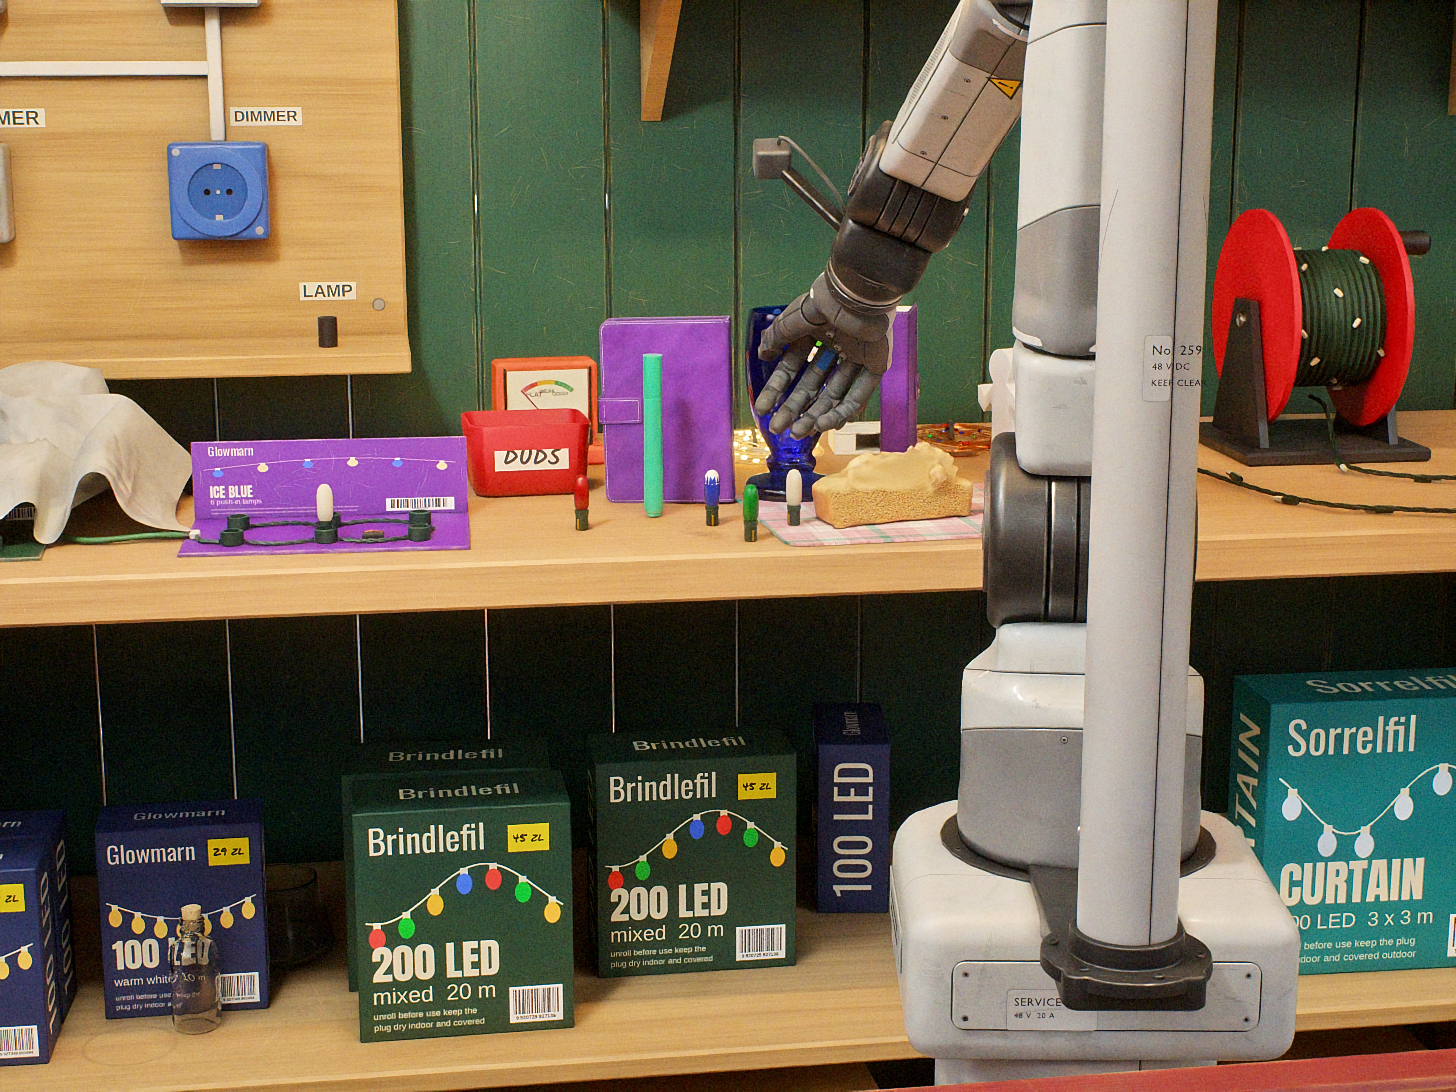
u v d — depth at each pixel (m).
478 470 1.862
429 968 1.814
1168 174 1.096
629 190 2.136
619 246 2.146
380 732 2.209
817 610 2.250
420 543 1.690
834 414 1.747
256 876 1.857
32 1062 1.780
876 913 2.085
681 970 1.952
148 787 2.185
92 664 2.152
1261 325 2.037
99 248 2.034
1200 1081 0.533
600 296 2.152
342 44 2.028
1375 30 2.211
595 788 1.906
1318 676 1.971
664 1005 1.888
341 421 2.139
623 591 1.662
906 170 1.521
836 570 1.683
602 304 2.154
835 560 1.681
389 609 1.638
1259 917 1.277
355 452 1.780
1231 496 1.872
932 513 1.769
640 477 1.843
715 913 1.945
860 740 2.061
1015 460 1.316
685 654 2.240
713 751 1.932
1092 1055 1.289
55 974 1.825
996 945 1.273
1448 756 1.919
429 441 1.785
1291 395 2.278
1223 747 2.348
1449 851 1.938
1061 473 1.302
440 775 1.883
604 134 2.122
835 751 2.052
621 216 2.140
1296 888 1.927
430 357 2.140
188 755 2.184
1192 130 1.095
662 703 2.247
